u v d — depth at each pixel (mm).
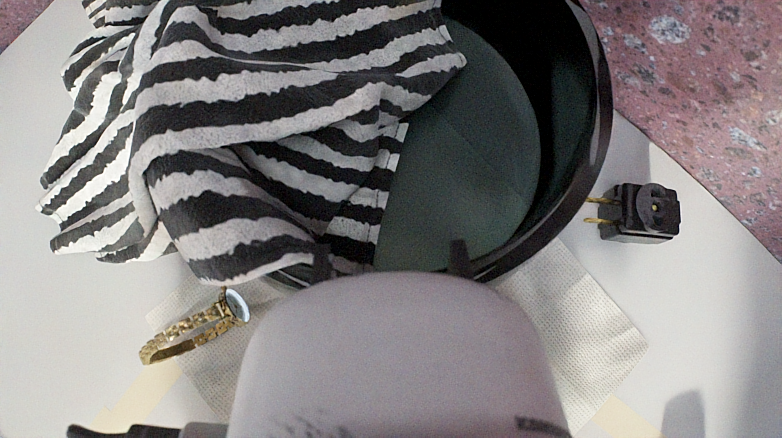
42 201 232
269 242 147
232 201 153
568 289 249
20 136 263
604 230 247
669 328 246
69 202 241
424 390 73
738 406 234
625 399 235
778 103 178
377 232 229
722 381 238
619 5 210
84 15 289
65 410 221
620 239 243
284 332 90
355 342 82
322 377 77
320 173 219
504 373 80
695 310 249
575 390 234
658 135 267
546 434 72
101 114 233
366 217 231
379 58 222
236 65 166
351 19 216
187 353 233
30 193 253
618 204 233
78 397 224
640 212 223
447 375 76
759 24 157
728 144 225
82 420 220
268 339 92
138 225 208
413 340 82
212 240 146
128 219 224
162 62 156
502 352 84
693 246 259
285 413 74
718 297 251
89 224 231
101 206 241
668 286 252
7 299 235
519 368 83
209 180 153
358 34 219
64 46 281
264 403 78
